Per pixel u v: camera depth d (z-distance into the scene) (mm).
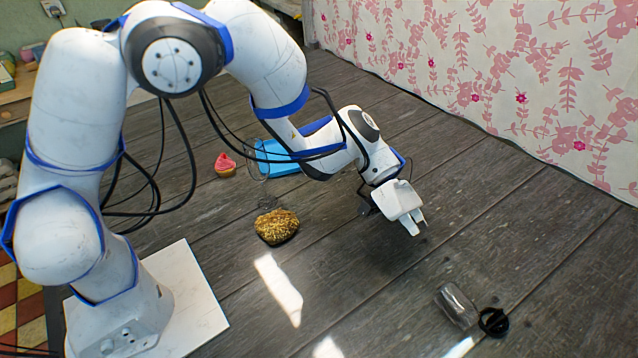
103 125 487
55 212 504
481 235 894
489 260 840
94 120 474
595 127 927
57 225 490
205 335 744
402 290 798
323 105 1413
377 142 784
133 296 685
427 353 696
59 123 459
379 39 1468
